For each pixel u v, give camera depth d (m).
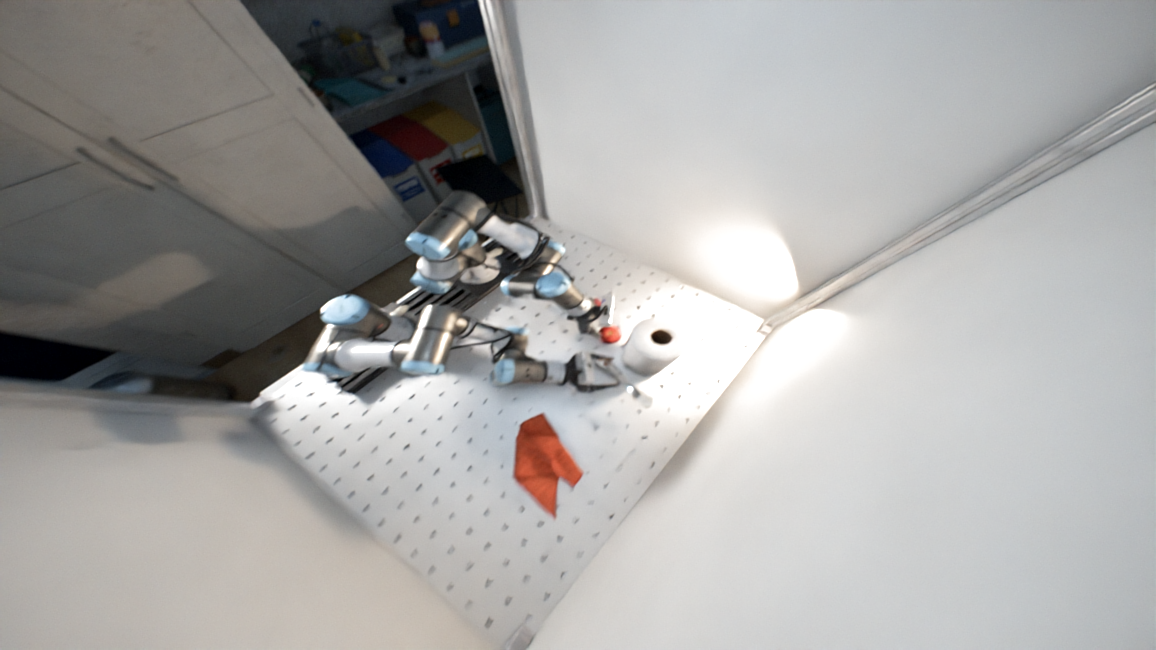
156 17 0.879
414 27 1.675
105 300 1.209
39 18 0.772
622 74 0.608
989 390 0.248
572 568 0.700
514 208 2.335
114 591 0.376
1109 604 0.133
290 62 1.605
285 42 1.559
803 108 0.497
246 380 1.699
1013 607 0.153
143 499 0.492
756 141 0.576
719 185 0.693
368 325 0.785
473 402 0.883
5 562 0.344
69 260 1.080
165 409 0.679
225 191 1.236
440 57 1.673
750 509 0.380
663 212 0.856
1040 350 0.239
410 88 1.589
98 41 0.845
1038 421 0.205
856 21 0.395
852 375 0.421
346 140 1.412
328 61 1.566
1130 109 0.325
